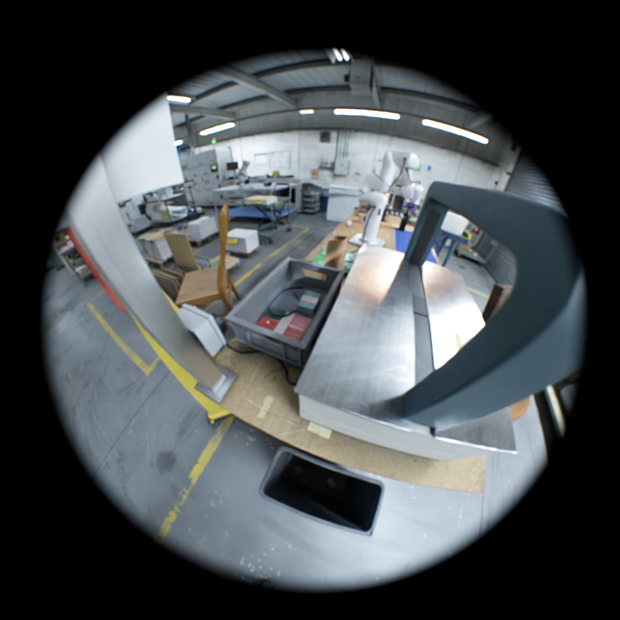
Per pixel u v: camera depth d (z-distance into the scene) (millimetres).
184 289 1317
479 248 3636
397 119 3169
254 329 397
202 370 317
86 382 1004
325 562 514
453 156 3271
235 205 5136
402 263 463
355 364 237
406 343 266
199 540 518
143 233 3978
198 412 1070
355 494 636
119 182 116
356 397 204
